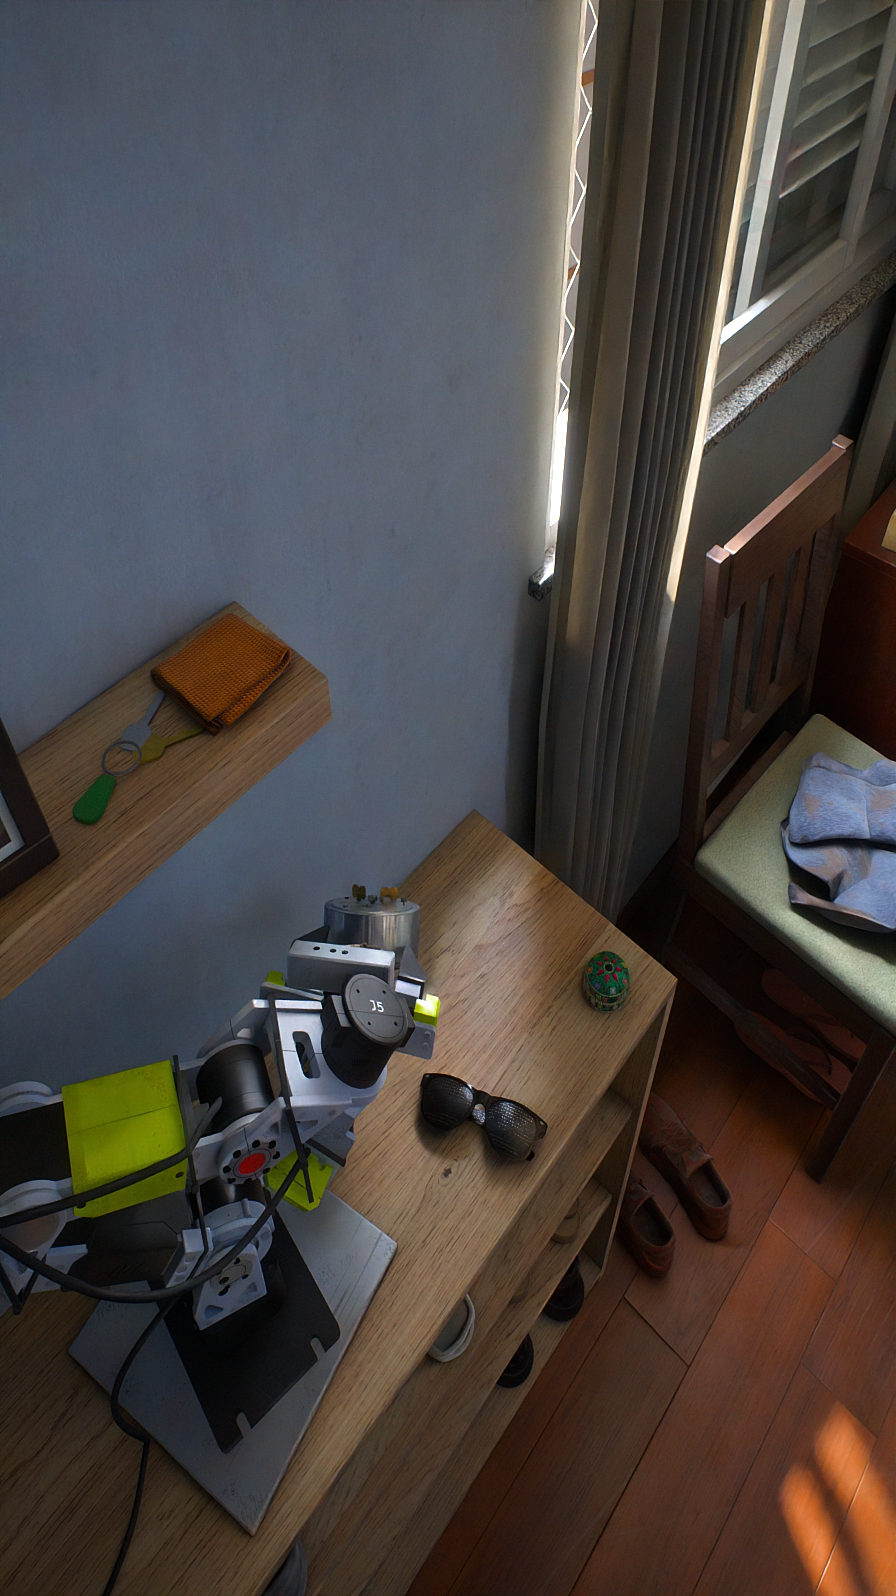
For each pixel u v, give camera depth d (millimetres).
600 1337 1543
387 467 807
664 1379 1505
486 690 1112
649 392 930
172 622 689
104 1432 791
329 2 584
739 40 800
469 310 808
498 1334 1284
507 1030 1018
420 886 1137
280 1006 684
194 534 672
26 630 597
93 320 548
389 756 1002
